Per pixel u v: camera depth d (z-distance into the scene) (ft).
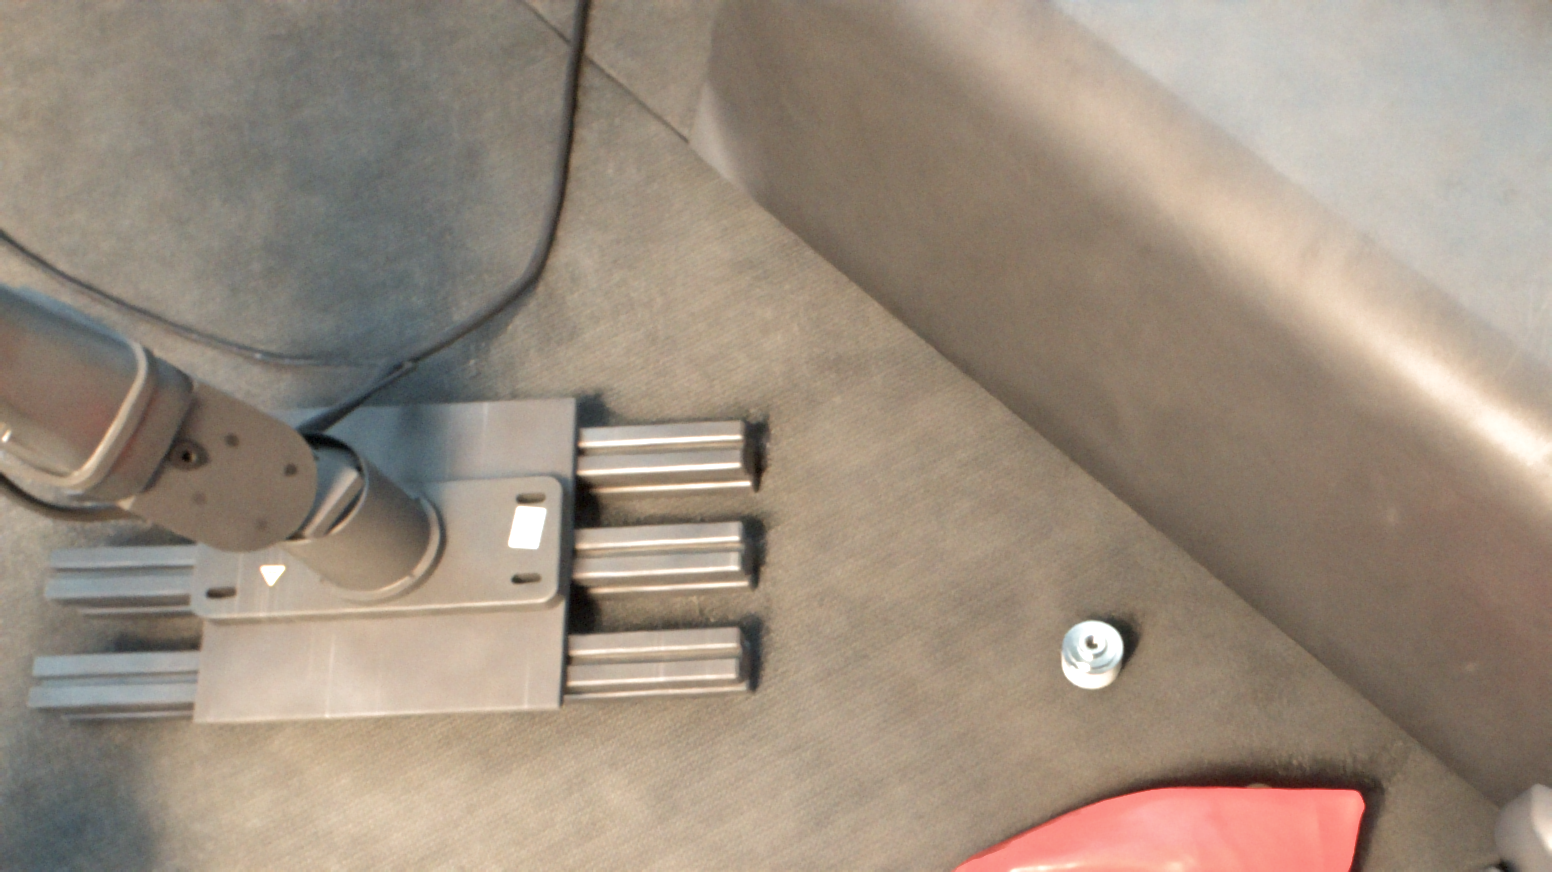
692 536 1.883
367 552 1.709
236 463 1.457
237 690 1.821
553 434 1.910
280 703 1.814
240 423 1.435
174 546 1.902
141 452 1.339
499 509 1.845
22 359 1.205
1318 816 1.686
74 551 1.904
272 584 1.824
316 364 2.027
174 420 1.354
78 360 1.247
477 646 1.827
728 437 1.925
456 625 1.837
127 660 1.858
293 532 1.665
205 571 1.832
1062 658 1.881
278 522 1.552
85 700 1.844
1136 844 1.677
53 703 1.845
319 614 1.818
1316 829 1.686
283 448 1.503
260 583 1.826
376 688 1.816
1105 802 1.747
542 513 1.840
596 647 1.843
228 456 1.443
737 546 1.896
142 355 1.302
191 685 1.846
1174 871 1.661
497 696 1.807
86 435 1.285
